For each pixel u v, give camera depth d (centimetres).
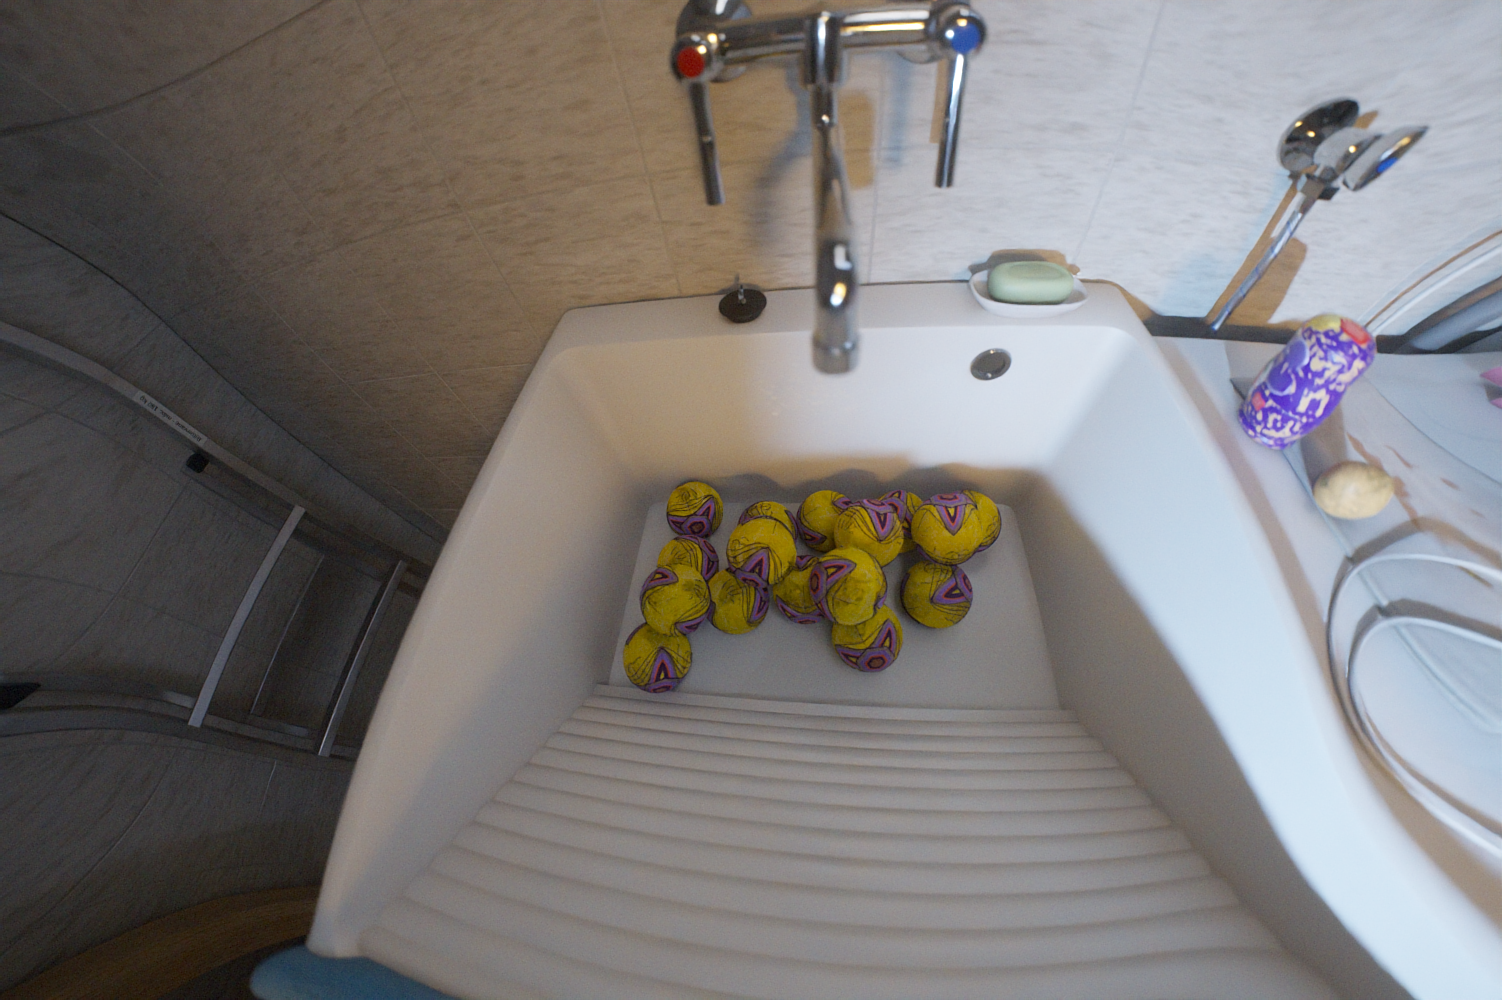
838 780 35.3
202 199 35.3
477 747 31.3
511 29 26.6
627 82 30.0
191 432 50.5
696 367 44.0
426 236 41.3
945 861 26.6
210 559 59.9
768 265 42.3
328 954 16.6
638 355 43.3
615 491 56.4
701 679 51.9
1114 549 37.1
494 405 63.9
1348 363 21.1
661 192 37.1
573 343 43.3
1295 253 31.8
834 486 59.8
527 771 35.5
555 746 39.6
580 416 47.8
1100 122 28.1
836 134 25.3
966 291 39.6
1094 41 23.8
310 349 55.8
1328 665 20.1
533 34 27.0
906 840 28.4
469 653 31.2
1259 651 21.3
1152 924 18.8
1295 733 17.8
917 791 33.2
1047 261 38.4
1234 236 32.4
